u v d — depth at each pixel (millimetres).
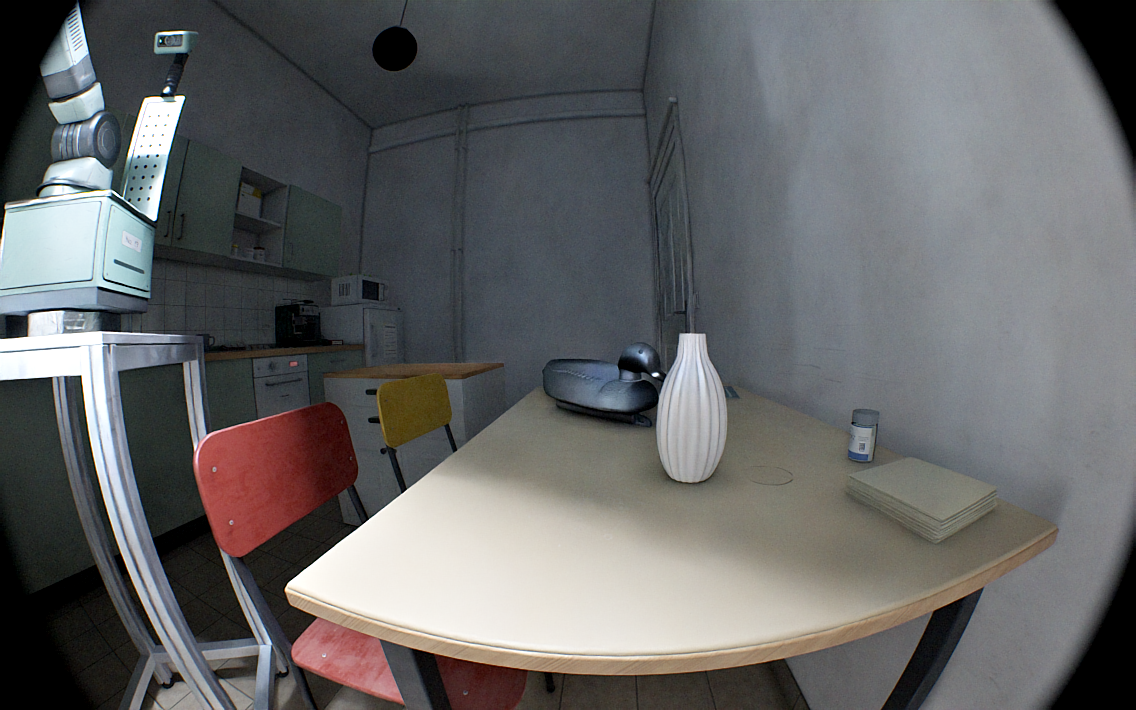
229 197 1419
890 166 390
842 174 522
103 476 206
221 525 322
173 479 950
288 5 1314
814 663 503
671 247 2318
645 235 2958
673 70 1679
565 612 196
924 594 138
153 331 1181
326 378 1452
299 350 1850
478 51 2276
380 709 560
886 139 382
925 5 201
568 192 3005
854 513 264
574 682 717
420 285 3195
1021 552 122
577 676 738
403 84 2547
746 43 774
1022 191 173
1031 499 168
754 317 1036
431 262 3172
